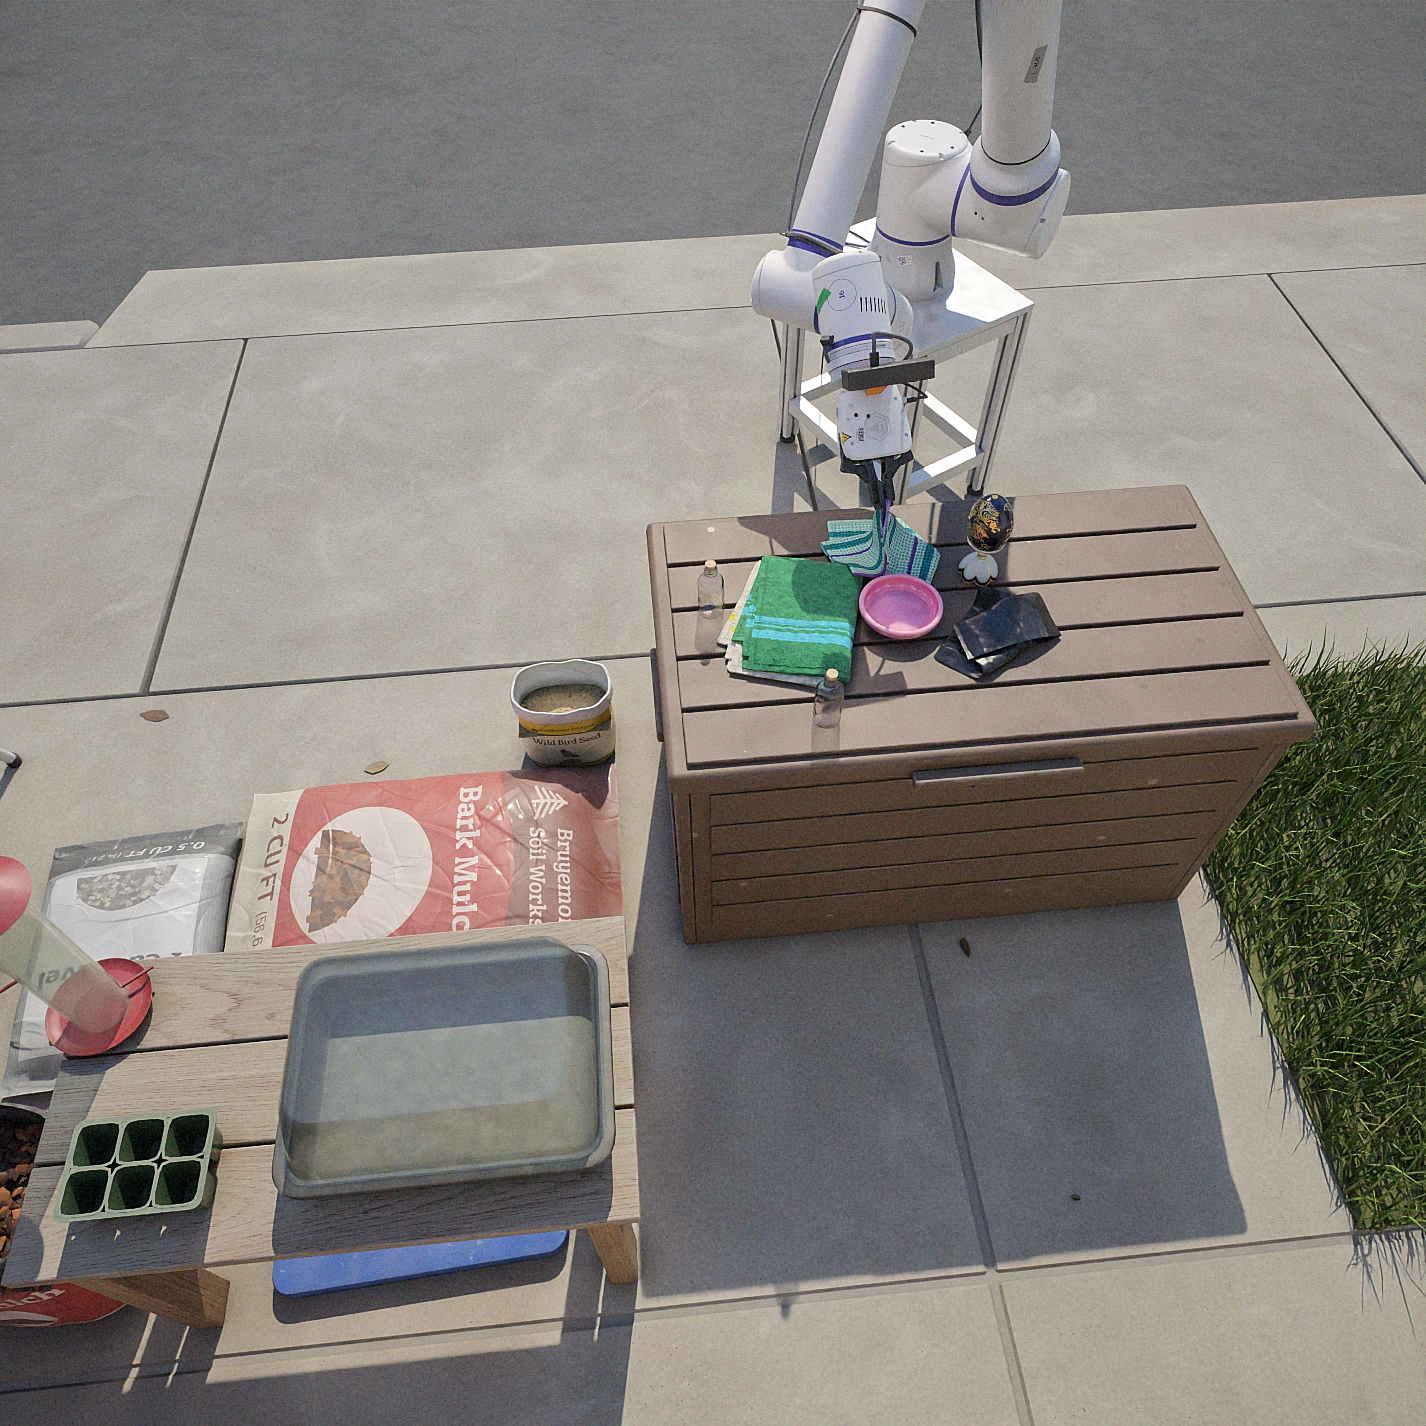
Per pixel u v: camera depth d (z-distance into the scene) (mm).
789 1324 1532
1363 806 2042
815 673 1512
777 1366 1501
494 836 1878
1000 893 1833
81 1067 1304
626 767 2120
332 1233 1188
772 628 1554
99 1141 1231
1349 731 2112
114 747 2163
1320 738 2078
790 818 1577
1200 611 1604
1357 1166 1649
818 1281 1565
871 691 1518
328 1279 1541
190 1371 1508
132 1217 1201
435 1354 1514
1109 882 1840
